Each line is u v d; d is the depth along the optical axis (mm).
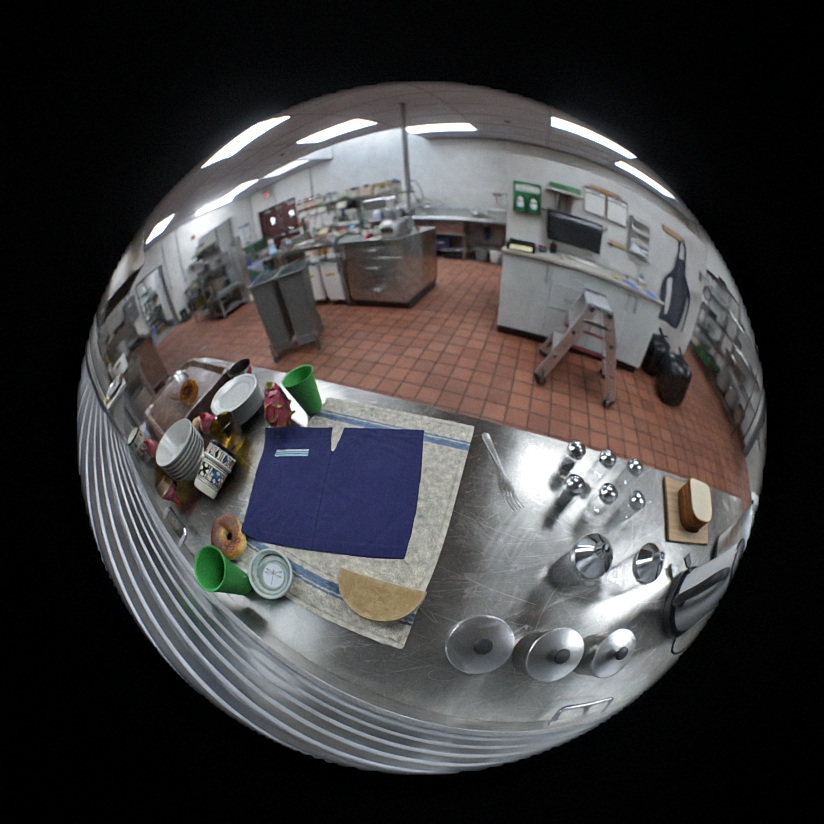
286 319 2289
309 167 3834
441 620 340
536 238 2046
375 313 2978
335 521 453
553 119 814
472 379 2093
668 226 1027
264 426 625
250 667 159
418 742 120
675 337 1904
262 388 732
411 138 2980
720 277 1063
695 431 1590
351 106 935
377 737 116
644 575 241
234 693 81
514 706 212
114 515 156
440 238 4401
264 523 445
